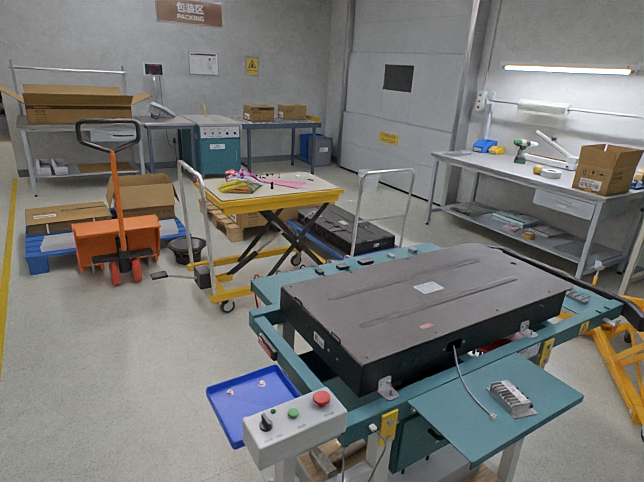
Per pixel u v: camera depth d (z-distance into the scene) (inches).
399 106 234.16
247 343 104.19
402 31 226.72
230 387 44.89
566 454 79.39
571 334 59.45
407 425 44.92
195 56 247.11
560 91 165.85
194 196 210.67
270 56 269.99
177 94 249.05
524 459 77.73
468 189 209.10
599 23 151.60
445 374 47.82
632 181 138.76
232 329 109.21
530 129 178.12
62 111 191.24
